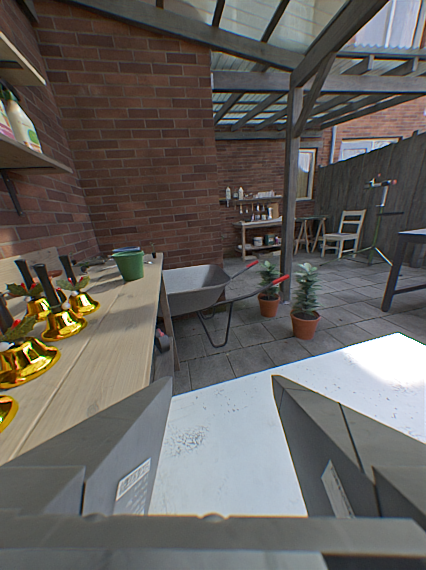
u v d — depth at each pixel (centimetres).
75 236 126.0
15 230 78.1
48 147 111.6
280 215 447.0
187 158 155.1
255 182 410.9
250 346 153.2
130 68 131.1
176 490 11.9
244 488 11.7
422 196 265.0
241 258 437.0
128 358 27.9
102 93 132.0
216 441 14.2
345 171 367.8
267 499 11.2
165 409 9.6
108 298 50.8
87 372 26.0
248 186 410.4
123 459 5.5
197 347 157.0
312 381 18.3
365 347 21.8
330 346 144.7
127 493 5.6
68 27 119.4
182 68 136.9
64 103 129.6
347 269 303.5
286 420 8.6
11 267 70.5
